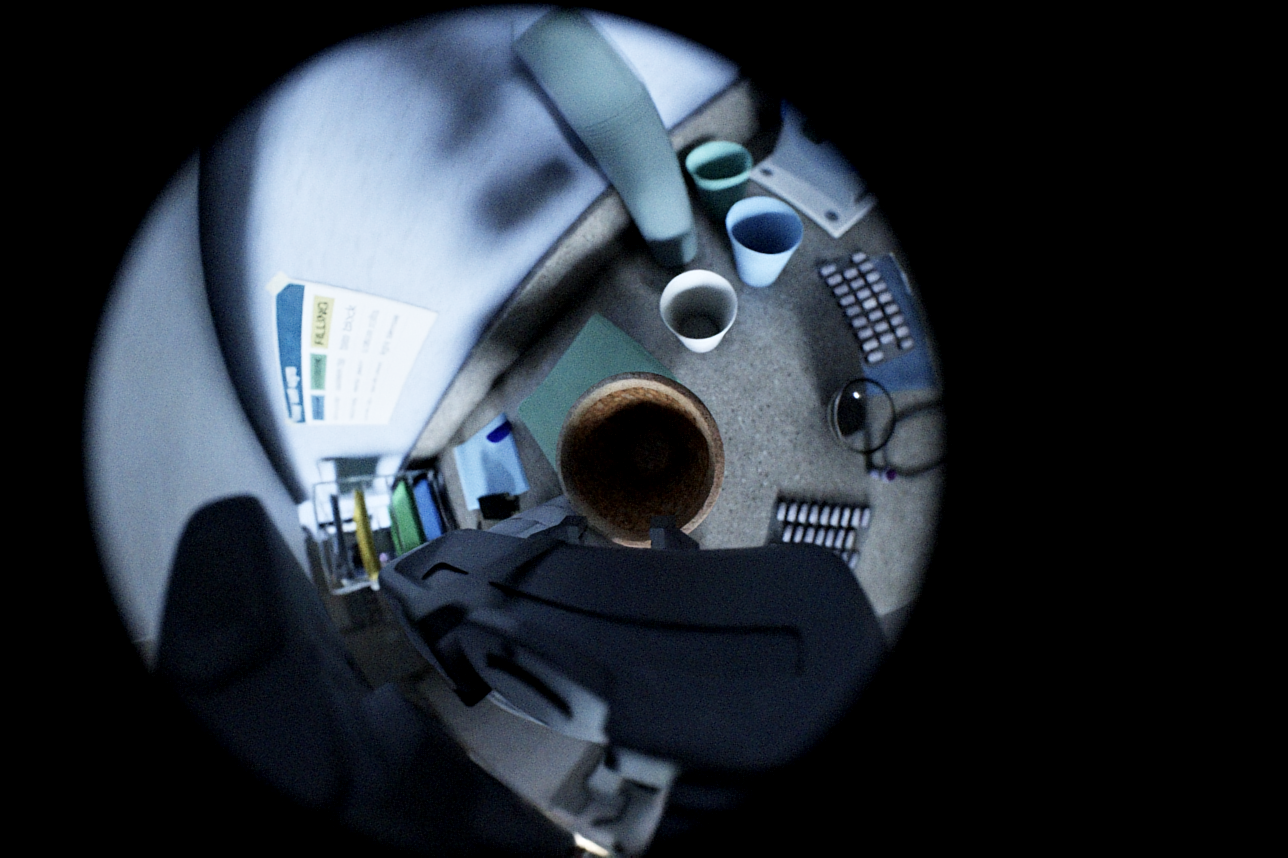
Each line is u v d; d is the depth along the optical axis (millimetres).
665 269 220
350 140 71
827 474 112
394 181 121
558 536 136
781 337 139
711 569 55
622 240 239
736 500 186
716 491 125
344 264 170
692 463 171
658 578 62
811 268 94
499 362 415
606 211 194
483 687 68
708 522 208
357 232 149
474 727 1569
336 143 68
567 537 139
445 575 99
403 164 110
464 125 93
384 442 542
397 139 87
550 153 134
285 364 227
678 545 83
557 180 164
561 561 89
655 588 58
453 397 459
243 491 210
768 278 124
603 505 218
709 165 108
